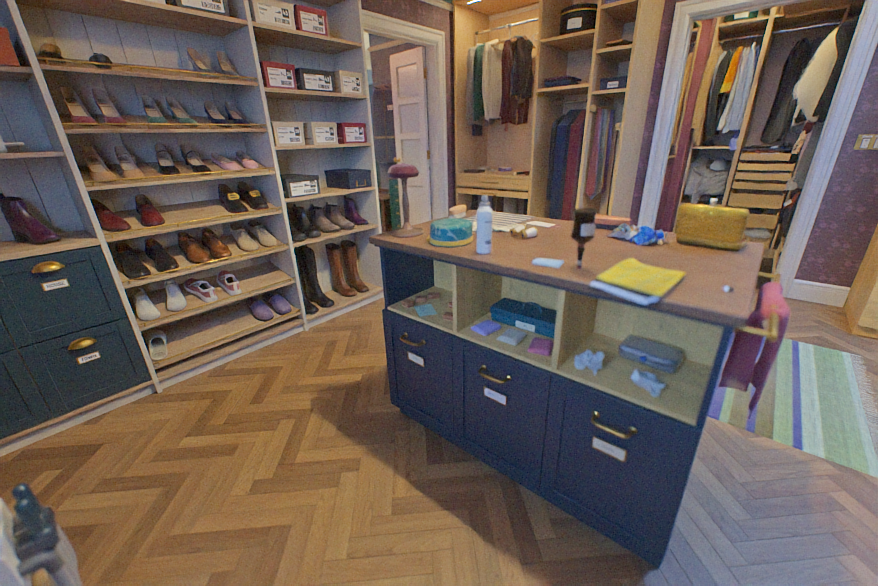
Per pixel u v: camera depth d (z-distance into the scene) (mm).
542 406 1197
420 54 3563
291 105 2574
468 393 1422
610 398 1032
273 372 2213
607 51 2804
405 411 1737
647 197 3416
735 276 968
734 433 1668
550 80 3169
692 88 3741
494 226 1517
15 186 1719
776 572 1141
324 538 1278
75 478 1540
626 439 1048
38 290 1619
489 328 1357
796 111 3198
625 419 1031
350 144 2613
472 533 1280
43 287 1626
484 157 4334
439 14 3421
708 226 1173
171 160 2012
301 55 2549
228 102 2206
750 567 1156
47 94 1507
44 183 1785
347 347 2457
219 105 2254
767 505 1345
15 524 907
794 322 2603
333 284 3112
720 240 1164
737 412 1784
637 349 1152
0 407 1613
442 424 1585
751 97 3632
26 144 1715
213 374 2211
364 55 2534
